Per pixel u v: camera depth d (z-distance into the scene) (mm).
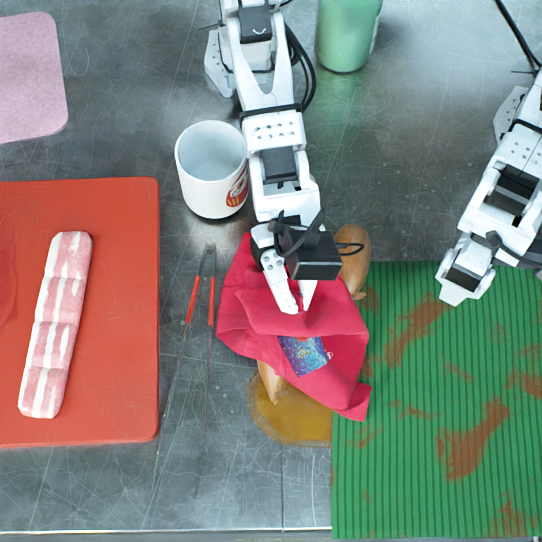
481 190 637
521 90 946
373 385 826
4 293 848
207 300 862
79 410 802
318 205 729
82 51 985
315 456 800
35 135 935
